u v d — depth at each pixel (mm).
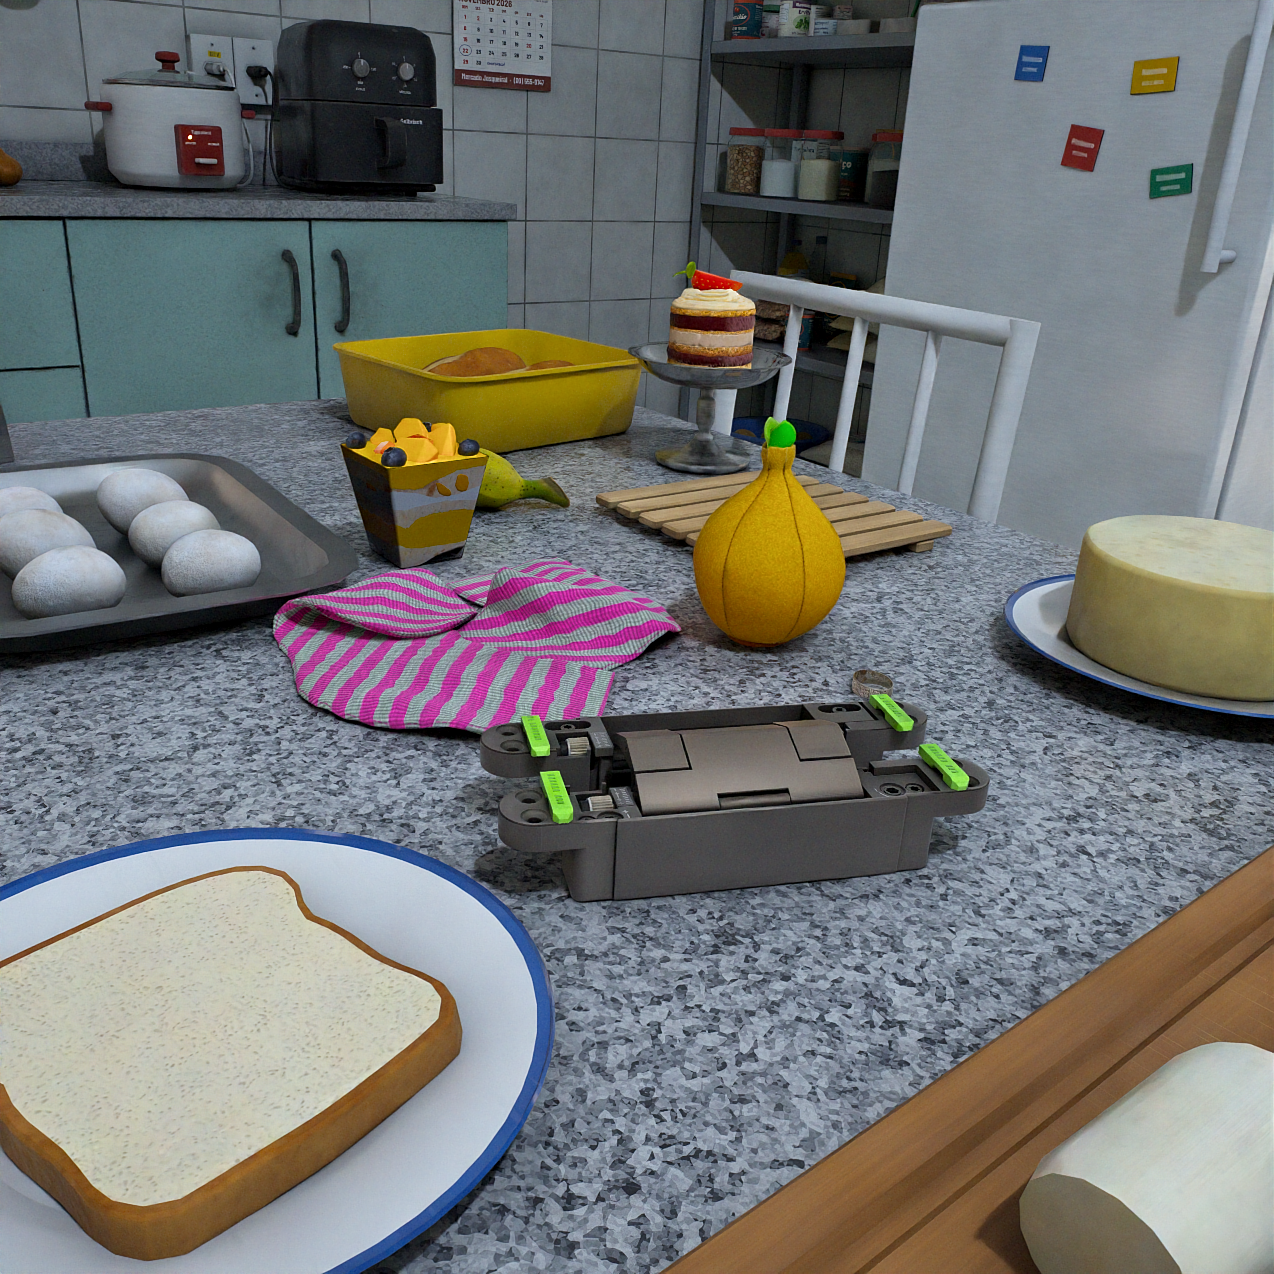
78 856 412
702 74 3097
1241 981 339
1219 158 1692
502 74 2823
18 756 474
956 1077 298
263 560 694
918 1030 351
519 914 394
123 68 2375
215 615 601
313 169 2328
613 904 401
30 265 1938
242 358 2186
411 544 691
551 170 2990
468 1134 288
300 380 2263
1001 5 1925
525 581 596
